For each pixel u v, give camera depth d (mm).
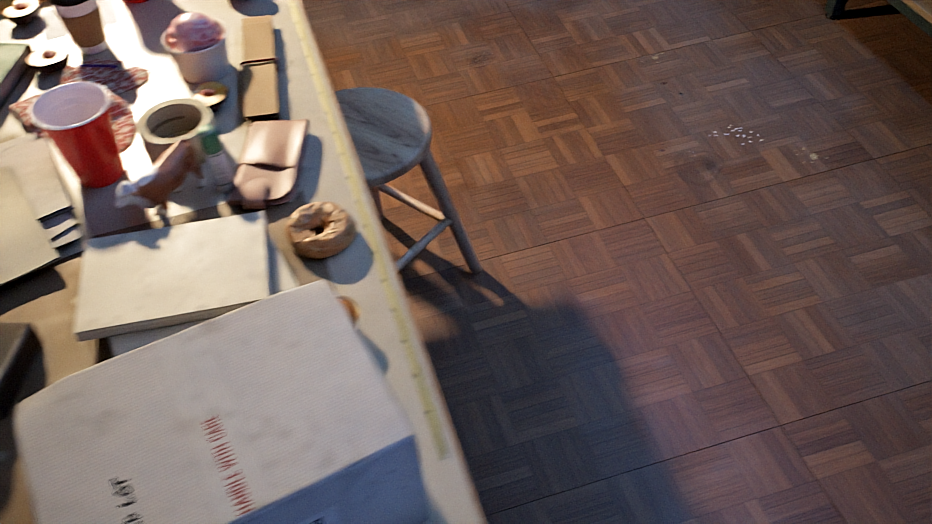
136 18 1524
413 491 831
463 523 880
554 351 1962
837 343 1949
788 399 1858
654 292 2066
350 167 1246
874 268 2090
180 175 1167
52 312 1086
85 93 1211
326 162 1256
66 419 803
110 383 827
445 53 2750
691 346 1958
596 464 1772
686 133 2446
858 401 1849
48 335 1062
